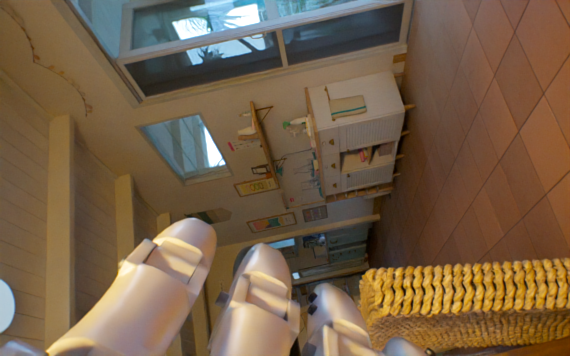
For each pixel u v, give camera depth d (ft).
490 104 8.517
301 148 17.234
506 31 7.364
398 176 18.125
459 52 9.440
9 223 10.315
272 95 13.949
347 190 17.751
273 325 0.289
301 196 21.307
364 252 33.969
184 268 0.306
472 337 2.939
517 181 8.097
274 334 0.281
